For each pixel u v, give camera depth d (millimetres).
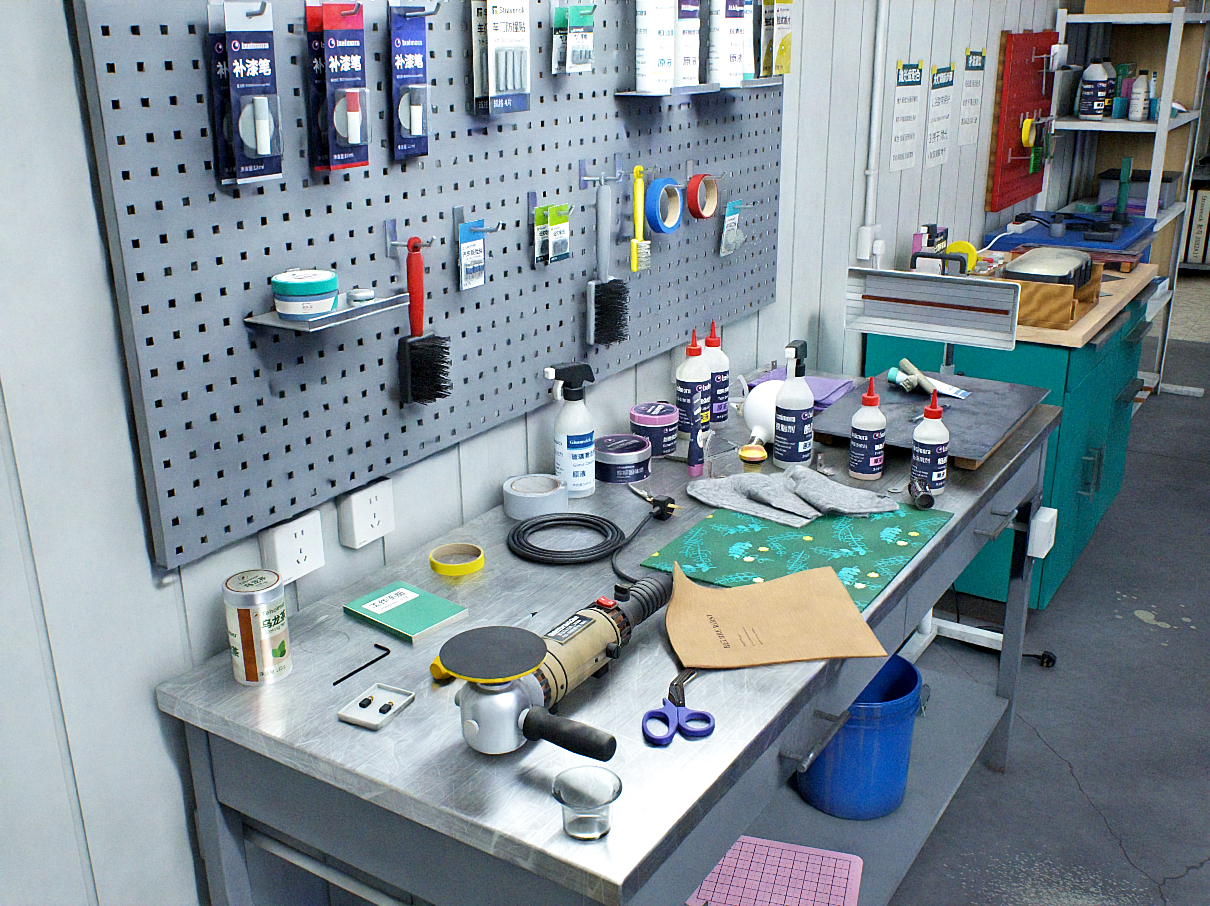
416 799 1303
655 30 2058
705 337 2688
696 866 1380
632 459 2167
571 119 2029
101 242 1378
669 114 2296
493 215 1897
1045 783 2811
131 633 1509
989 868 2532
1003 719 2809
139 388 1405
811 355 3227
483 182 1862
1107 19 4589
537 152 1966
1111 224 4260
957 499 2090
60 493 1390
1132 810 2711
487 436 2066
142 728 1550
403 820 1367
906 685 2427
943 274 3705
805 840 2315
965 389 2545
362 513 1779
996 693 2800
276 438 1593
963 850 2588
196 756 1560
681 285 2453
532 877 1274
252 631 1500
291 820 1491
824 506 2002
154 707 1560
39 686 1411
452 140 1785
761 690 1501
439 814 1289
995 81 4207
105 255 1386
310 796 1454
